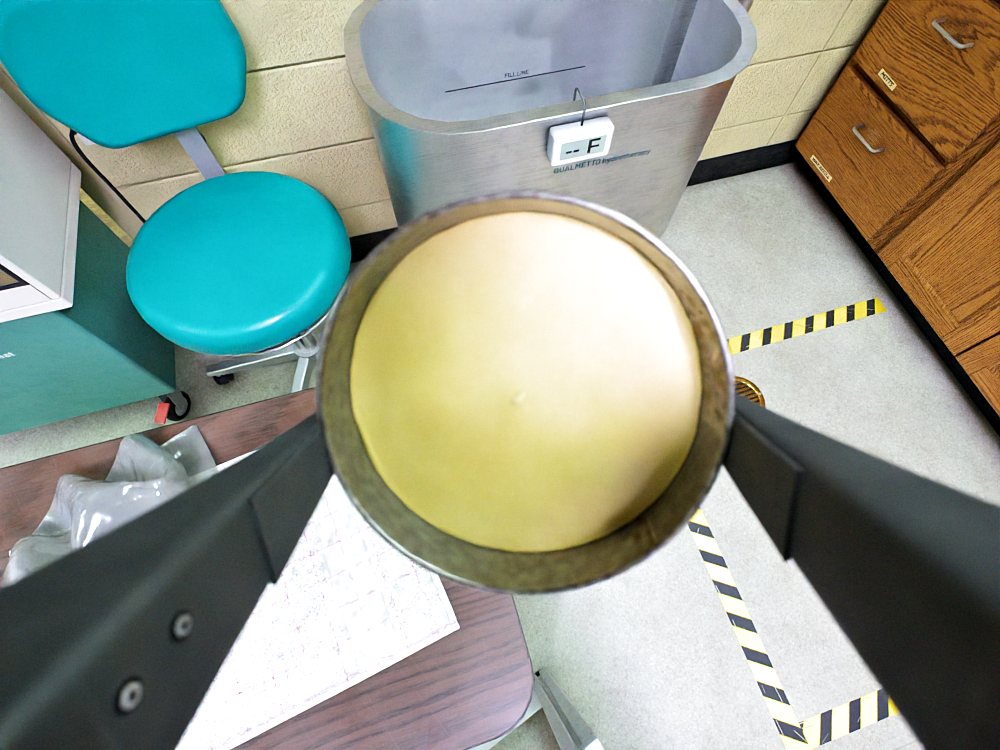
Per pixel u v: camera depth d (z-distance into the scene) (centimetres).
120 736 5.2
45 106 77.7
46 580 6.0
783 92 149.1
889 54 129.7
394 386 11.6
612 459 11.6
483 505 12.1
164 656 5.9
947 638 5.1
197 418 55.7
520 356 11.2
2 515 50.9
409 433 11.9
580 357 11.1
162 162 111.8
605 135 78.1
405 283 11.1
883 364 145.9
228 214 94.7
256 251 91.2
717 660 113.3
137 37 76.3
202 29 79.1
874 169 141.7
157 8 74.8
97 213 163.8
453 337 11.3
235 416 55.8
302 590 48.2
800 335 149.4
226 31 80.9
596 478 11.7
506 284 10.9
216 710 44.0
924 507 6.2
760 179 175.8
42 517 50.9
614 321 10.9
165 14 75.7
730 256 161.3
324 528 50.6
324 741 43.5
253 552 7.9
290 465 9.1
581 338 11.0
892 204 139.3
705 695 110.4
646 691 110.5
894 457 134.1
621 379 11.1
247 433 55.0
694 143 91.1
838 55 142.7
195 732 43.3
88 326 97.6
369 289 10.7
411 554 11.1
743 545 123.9
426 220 9.5
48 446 131.0
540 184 87.7
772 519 8.4
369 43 87.0
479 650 46.7
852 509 6.6
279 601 47.7
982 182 117.0
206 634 6.7
